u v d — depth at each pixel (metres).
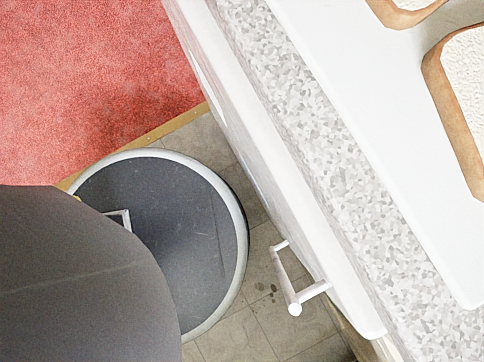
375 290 0.168
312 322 1.023
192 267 0.780
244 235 0.785
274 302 1.029
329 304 0.828
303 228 0.228
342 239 0.180
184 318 0.775
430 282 0.163
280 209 0.334
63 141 1.074
